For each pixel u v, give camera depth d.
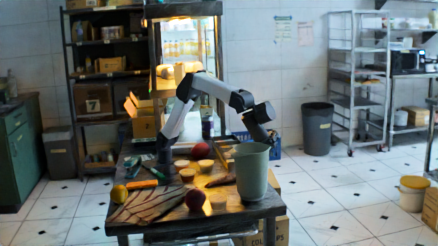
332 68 4.360
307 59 4.383
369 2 4.368
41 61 3.834
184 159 1.660
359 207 2.960
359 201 3.063
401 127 4.282
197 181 1.442
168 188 1.383
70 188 3.588
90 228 2.821
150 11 1.684
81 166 3.856
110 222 1.140
